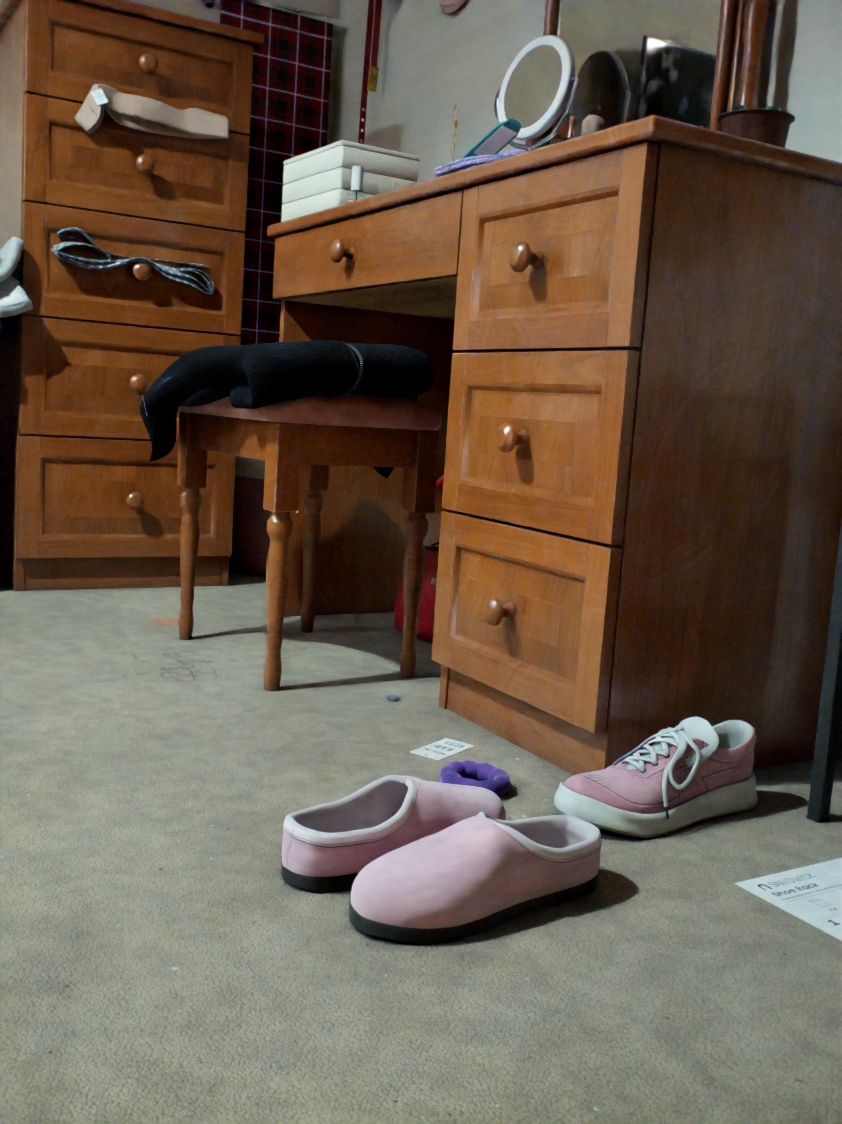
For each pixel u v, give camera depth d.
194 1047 0.736
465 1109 0.690
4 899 0.928
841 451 1.414
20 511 2.243
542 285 1.360
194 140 2.307
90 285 2.250
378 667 1.833
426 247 1.599
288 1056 0.733
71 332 2.241
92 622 2.031
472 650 1.502
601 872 1.065
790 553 1.395
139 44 2.231
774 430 1.348
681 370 1.259
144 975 0.822
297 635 2.038
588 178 1.276
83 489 2.300
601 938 0.930
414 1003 0.809
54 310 2.218
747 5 1.566
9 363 2.306
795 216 1.312
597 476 1.266
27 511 2.249
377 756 1.370
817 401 1.378
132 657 1.788
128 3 2.191
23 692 1.546
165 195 2.302
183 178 2.308
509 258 1.354
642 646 1.292
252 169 2.771
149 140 2.265
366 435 1.665
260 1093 0.692
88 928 0.888
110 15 2.188
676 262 1.232
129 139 2.249
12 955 0.838
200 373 1.633
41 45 2.134
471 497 1.501
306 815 1.026
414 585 1.747
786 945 0.939
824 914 1.003
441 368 2.299
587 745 1.323
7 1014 0.760
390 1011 0.796
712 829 1.198
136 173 2.259
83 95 2.185
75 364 2.255
